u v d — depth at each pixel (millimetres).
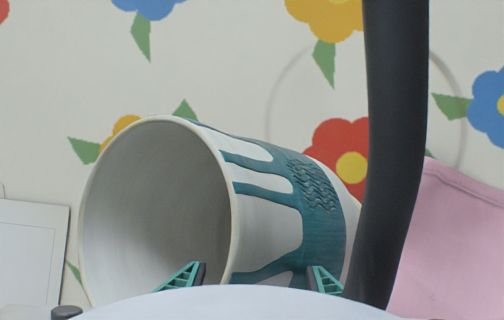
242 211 256
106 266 307
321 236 291
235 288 93
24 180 419
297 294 93
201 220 344
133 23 420
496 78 416
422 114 99
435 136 416
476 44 417
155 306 89
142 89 419
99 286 301
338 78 418
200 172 331
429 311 391
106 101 419
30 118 420
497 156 416
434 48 417
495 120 416
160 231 329
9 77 420
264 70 418
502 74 416
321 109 418
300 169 299
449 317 393
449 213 409
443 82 417
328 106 418
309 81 418
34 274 416
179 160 317
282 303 88
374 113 99
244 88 418
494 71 417
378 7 86
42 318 158
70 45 420
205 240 346
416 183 108
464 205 411
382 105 97
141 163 310
